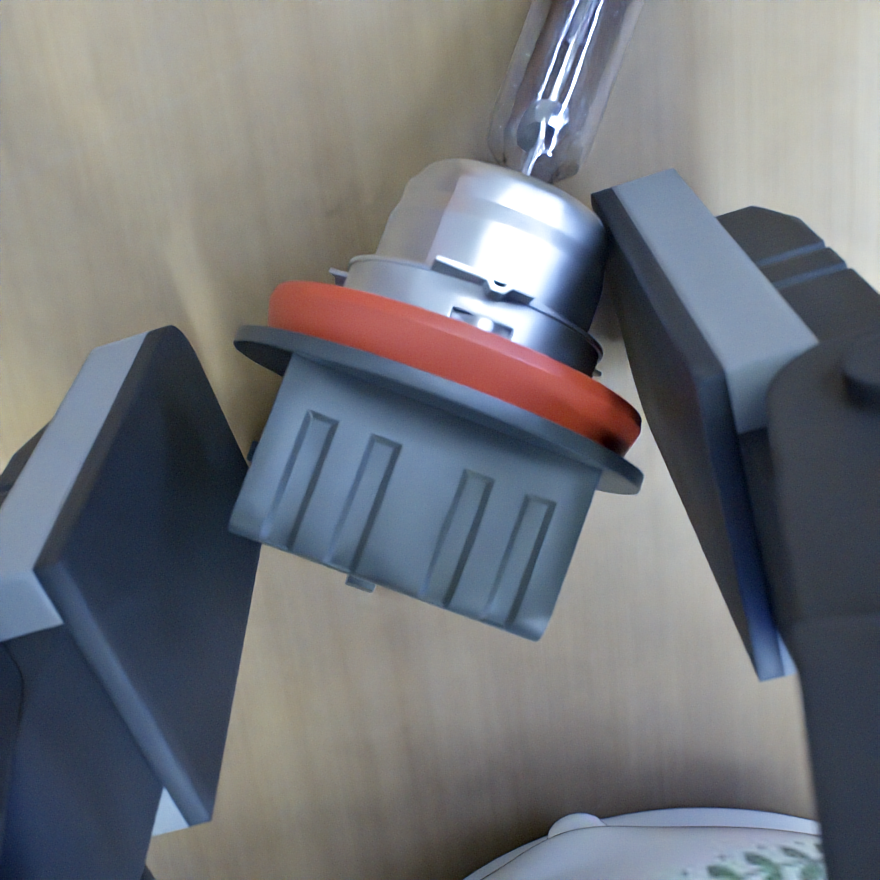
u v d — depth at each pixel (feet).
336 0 0.300
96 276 0.332
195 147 0.316
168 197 0.322
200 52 0.306
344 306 0.228
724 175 0.311
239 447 0.350
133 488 0.243
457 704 0.381
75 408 0.263
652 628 0.365
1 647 0.188
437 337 0.220
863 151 0.306
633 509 0.350
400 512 0.232
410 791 0.395
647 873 0.335
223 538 0.292
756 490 0.188
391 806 0.398
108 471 0.232
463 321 0.236
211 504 0.290
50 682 0.195
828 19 0.294
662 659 0.369
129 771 0.215
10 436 0.353
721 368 0.186
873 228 0.314
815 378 0.168
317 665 0.378
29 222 0.327
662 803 0.391
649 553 0.355
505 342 0.221
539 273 0.244
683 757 0.383
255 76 0.308
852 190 0.310
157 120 0.314
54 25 0.306
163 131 0.315
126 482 0.240
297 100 0.310
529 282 0.243
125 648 0.217
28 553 0.206
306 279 0.328
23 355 0.342
